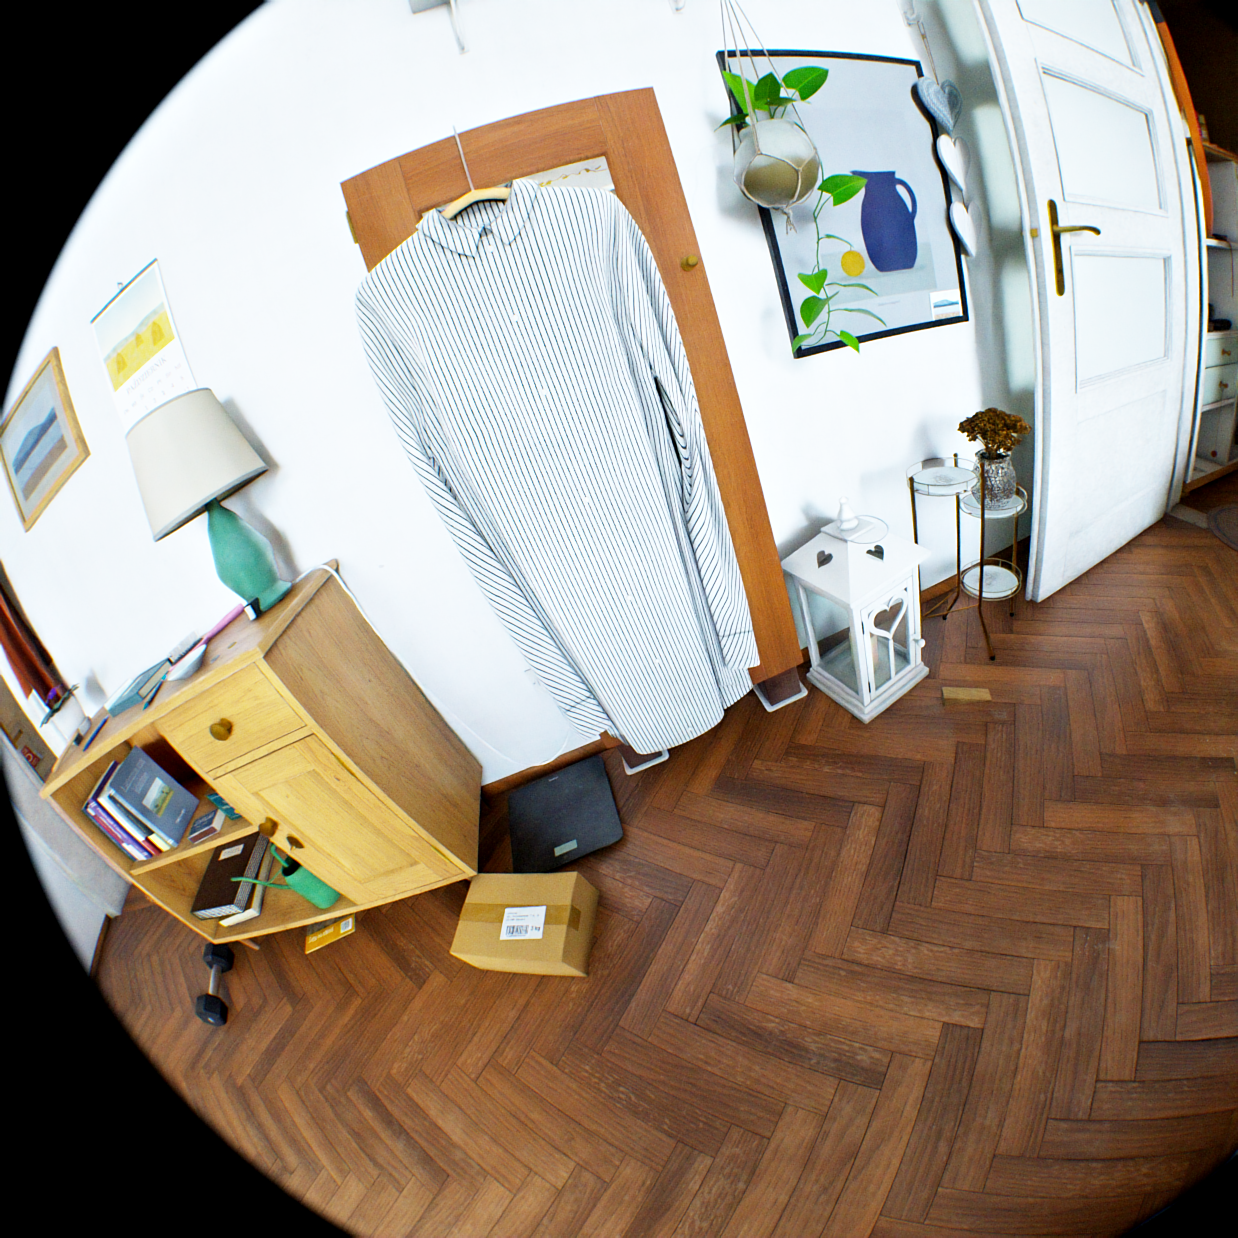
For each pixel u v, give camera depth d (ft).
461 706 3.598
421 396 2.105
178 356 1.695
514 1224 1.074
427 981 2.507
